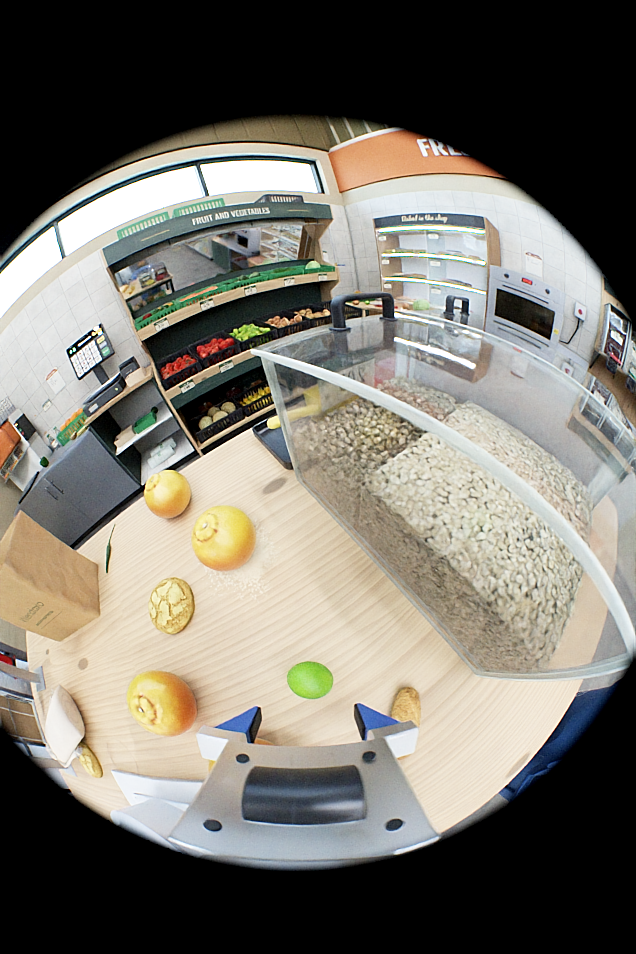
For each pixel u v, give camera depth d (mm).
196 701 161
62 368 999
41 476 985
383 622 192
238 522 229
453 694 121
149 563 289
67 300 653
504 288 558
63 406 1190
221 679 179
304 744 123
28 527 166
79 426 1198
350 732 125
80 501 1339
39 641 193
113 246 470
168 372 1399
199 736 63
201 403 2075
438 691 130
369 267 1654
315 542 265
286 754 52
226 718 148
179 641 210
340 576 233
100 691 154
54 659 174
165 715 109
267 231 1074
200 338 1643
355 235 1379
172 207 563
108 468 1386
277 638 202
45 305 514
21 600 122
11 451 738
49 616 168
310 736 129
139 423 1535
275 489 330
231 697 165
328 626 202
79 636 213
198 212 588
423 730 106
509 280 484
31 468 1023
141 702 107
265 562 260
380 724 75
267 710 153
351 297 150
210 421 1755
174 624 213
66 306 683
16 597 114
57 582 185
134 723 130
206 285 1319
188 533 311
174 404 1391
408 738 58
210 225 720
